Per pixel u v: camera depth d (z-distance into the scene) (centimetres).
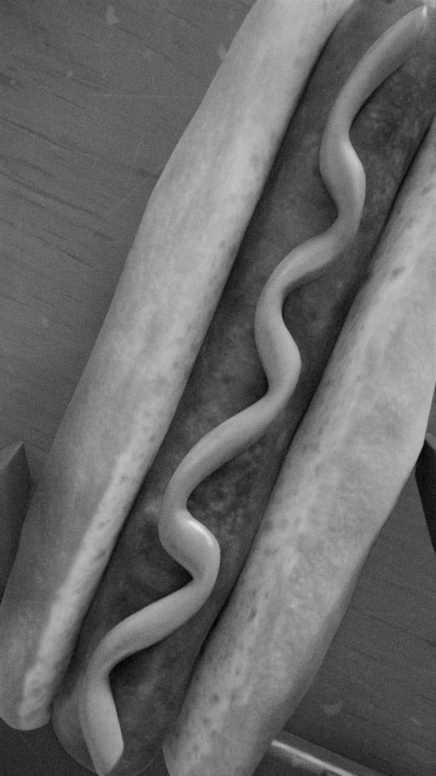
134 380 10.7
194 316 10.6
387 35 9.5
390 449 10.9
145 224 11.7
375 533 11.6
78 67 14.3
